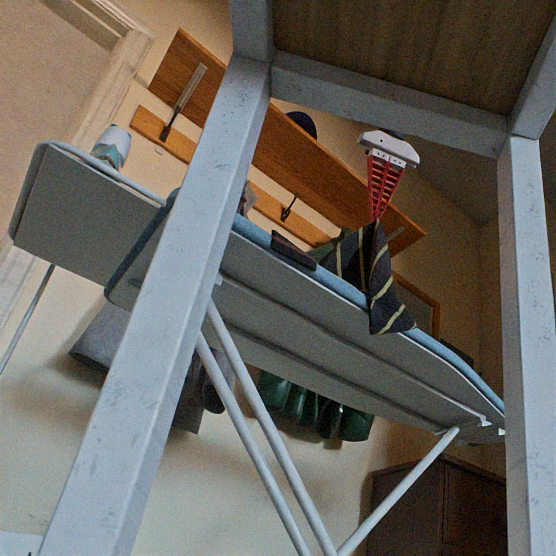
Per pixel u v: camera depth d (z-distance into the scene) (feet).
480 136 1.629
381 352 2.971
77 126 4.210
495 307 8.236
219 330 2.379
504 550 5.187
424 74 1.559
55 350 3.651
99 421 0.912
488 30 1.435
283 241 2.255
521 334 1.257
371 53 1.511
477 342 8.121
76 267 2.423
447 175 8.340
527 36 1.443
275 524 4.556
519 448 1.141
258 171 5.618
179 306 1.051
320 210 6.117
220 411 4.196
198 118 5.089
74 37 6.681
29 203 2.060
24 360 3.494
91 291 3.948
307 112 6.554
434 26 1.434
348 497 5.264
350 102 1.549
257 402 2.417
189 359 1.108
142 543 3.717
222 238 1.229
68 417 3.593
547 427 1.155
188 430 3.916
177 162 4.866
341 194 5.873
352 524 5.204
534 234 1.432
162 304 1.043
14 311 3.532
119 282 2.493
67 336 3.734
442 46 1.481
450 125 1.600
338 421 4.615
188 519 4.006
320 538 2.477
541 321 1.293
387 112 1.572
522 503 1.080
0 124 7.948
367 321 2.682
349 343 2.873
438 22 1.424
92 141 4.254
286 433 4.917
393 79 1.578
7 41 6.779
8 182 9.019
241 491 4.403
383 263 2.771
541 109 1.534
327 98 1.542
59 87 7.331
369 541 5.177
